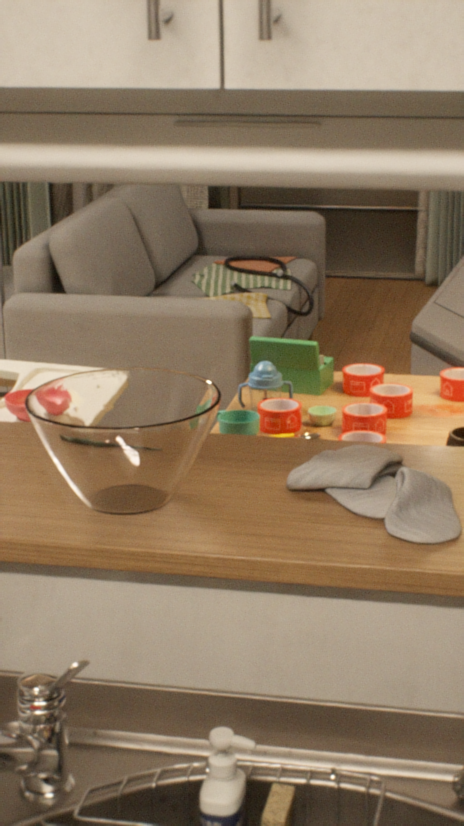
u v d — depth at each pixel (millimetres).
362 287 7266
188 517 1766
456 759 1688
